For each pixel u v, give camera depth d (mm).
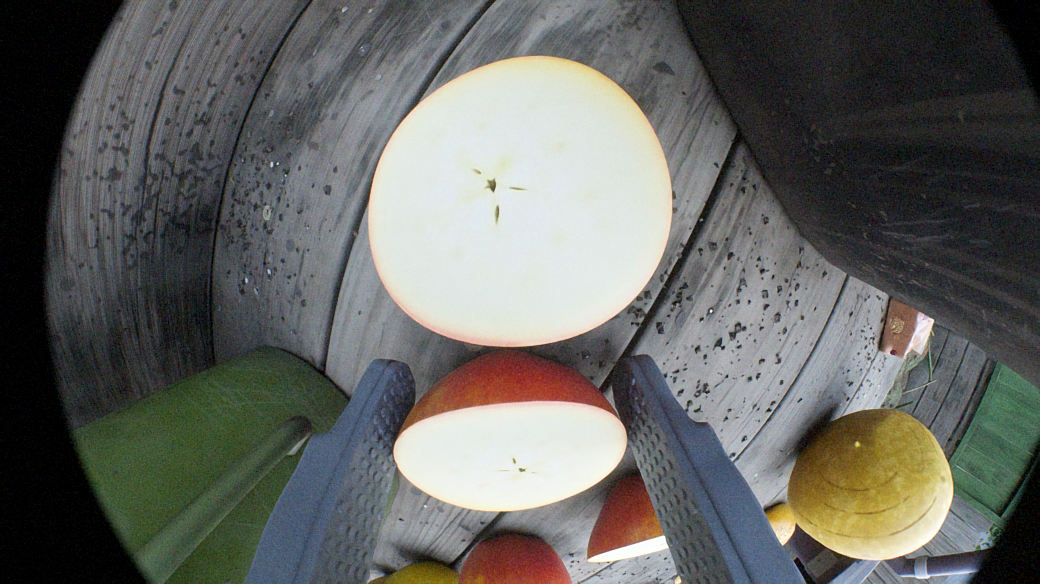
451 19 74
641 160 52
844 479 75
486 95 56
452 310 53
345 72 74
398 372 71
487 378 64
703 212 102
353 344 96
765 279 104
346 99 77
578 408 61
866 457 72
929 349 619
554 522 125
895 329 111
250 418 50
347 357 97
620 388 85
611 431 69
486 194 54
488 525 131
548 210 53
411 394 78
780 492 150
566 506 122
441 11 73
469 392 59
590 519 126
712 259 100
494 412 56
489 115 55
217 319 87
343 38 70
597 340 102
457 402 56
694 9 64
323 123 78
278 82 69
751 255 101
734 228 98
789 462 138
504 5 75
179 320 60
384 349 97
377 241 56
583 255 52
